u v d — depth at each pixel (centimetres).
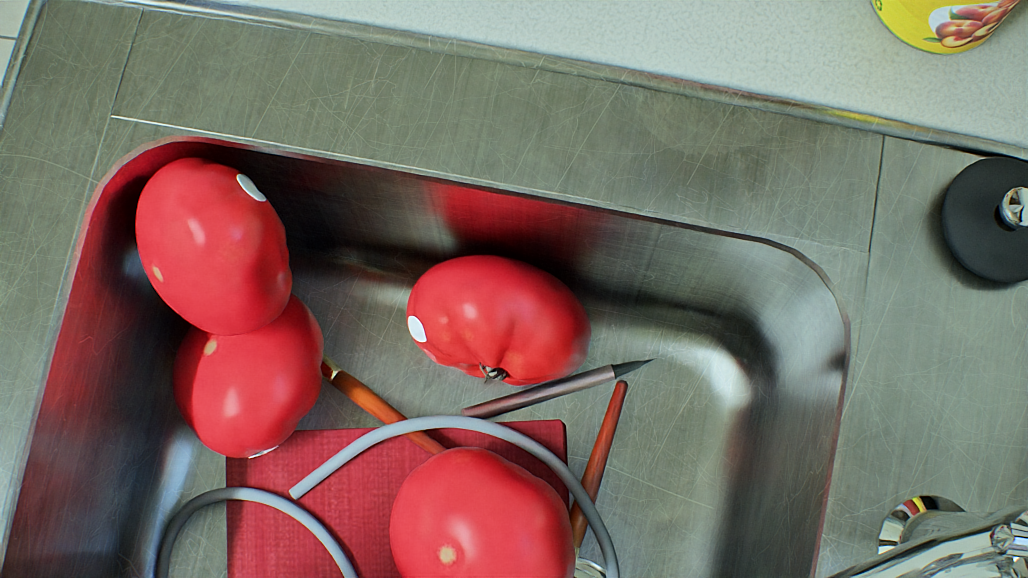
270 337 64.3
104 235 59.8
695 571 69.0
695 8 58.8
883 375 54.6
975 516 44.7
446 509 59.6
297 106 58.4
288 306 66.4
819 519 53.6
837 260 55.9
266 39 59.2
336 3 59.5
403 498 61.7
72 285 57.3
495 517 59.0
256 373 63.3
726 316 69.3
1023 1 58.4
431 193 59.4
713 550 69.0
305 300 73.6
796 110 57.0
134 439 67.7
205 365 64.3
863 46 58.1
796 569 55.4
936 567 35.2
